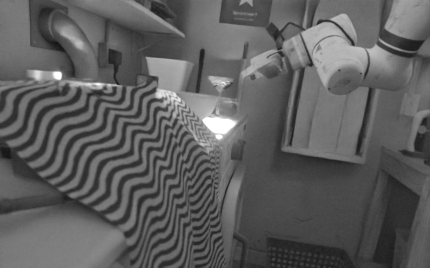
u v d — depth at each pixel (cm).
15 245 16.1
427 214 100.7
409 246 105.6
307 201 160.7
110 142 24.7
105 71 131.4
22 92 22.0
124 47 144.7
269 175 162.5
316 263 159.7
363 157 137.8
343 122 137.9
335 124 140.0
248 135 160.9
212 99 75.3
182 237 28.1
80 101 24.7
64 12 93.0
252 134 160.3
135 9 101.7
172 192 28.8
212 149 49.3
